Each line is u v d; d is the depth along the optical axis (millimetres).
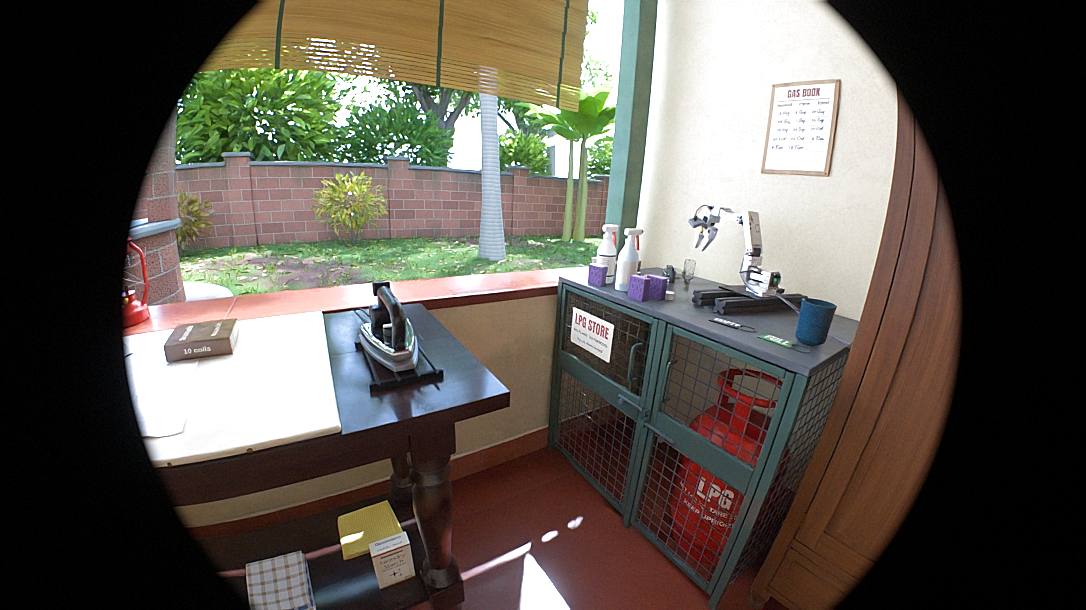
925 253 569
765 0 1118
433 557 775
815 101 1067
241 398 527
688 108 1486
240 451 424
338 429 491
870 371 679
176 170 5512
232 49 920
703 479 1040
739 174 1348
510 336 1401
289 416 499
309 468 558
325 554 870
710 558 1103
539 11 1400
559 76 1555
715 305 1127
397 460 1036
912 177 570
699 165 1488
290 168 6647
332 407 532
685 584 1042
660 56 1554
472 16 1280
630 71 1466
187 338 628
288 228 6937
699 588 1027
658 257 1736
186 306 961
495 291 1297
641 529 1190
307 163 6757
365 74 1172
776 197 1244
